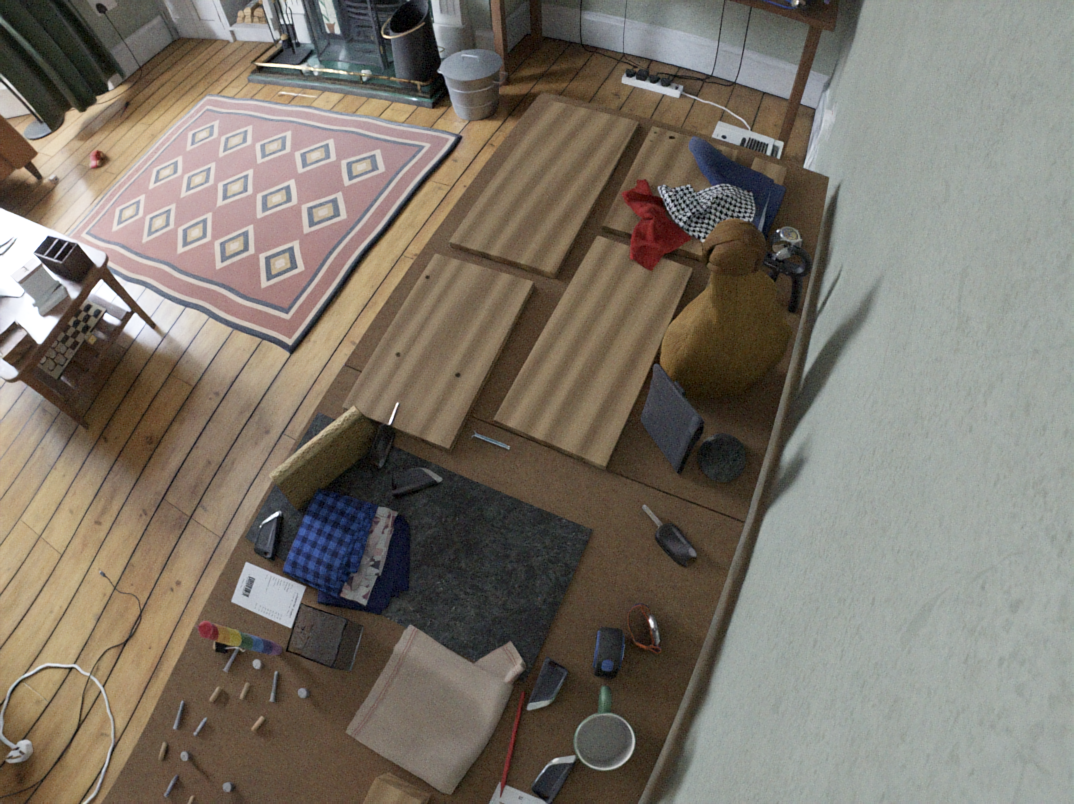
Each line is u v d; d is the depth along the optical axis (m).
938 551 0.335
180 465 1.784
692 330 0.893
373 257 2.163
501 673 0.835
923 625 0.314
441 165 2.390
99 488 1.741
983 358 0.357
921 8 0.803
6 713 1.389
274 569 0.909
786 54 2.441
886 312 0.645
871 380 0.626
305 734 0.787
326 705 0.811
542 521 0.945
